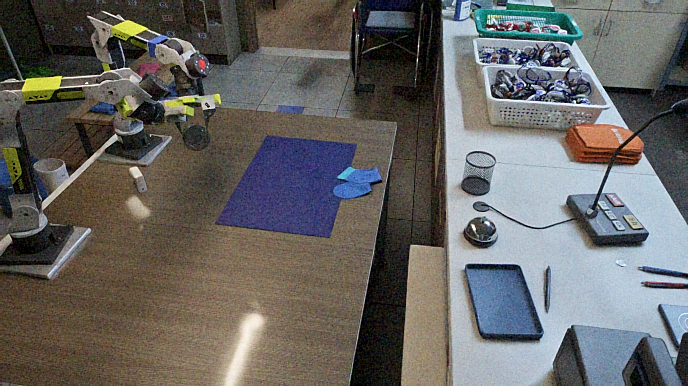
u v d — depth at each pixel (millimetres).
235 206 1534
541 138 1633
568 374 860
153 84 1192
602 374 794
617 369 801
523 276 1121
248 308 1219
